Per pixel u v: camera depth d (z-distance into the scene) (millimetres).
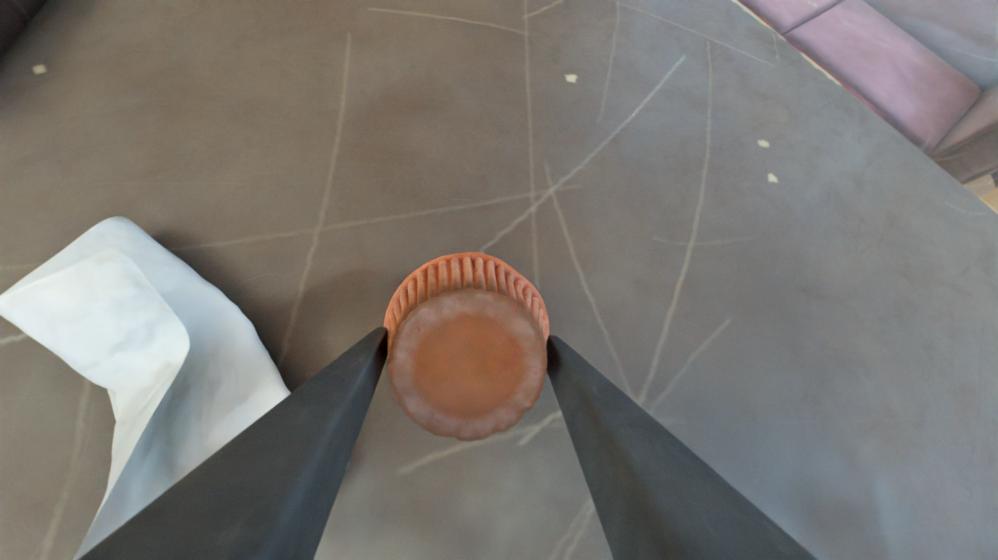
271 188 211
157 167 205
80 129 207
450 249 213
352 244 205
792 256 249
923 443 210
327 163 223
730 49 333
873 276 253
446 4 297
